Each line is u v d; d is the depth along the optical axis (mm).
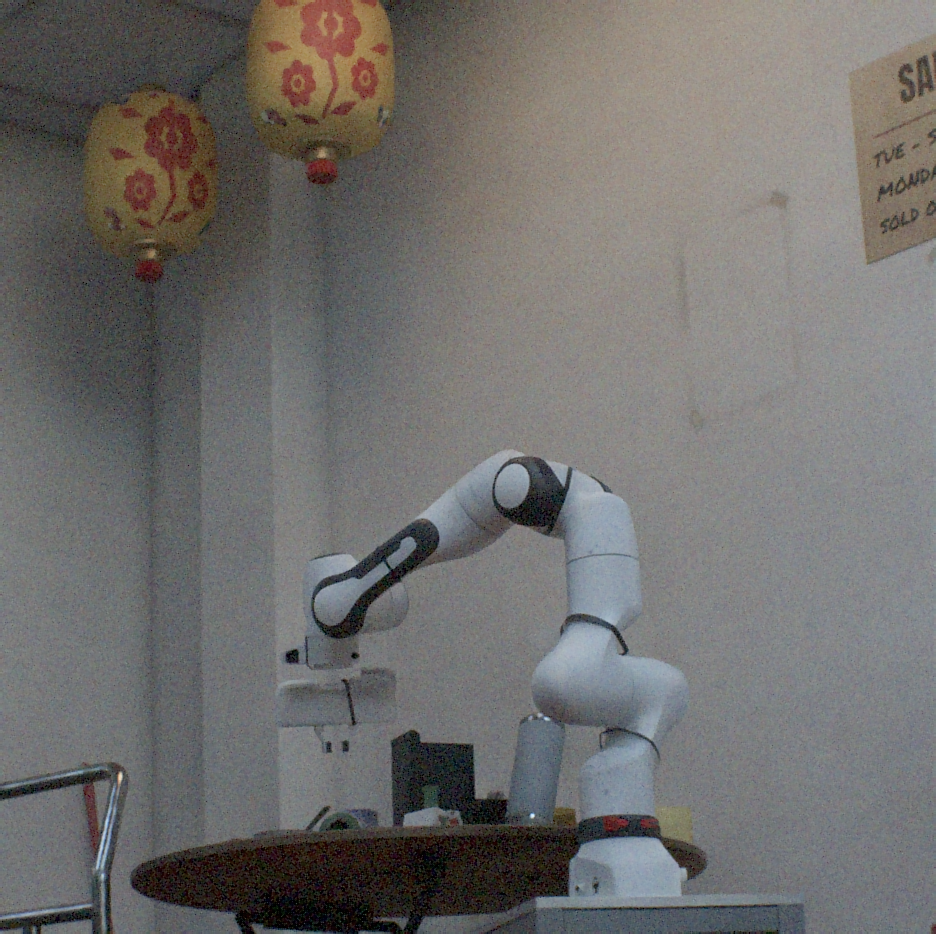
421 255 5302
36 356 5924
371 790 5126
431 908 4470
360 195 5529
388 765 5094
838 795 4084
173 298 6120
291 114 4858
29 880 5525
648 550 4569
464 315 5143
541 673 3449
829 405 4257
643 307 4694
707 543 4445
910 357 4121
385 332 5361
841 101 4351
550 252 4949
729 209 4545
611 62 4893
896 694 4020
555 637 4739
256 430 5433
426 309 5254
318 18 4876
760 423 4387
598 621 3482
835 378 4255
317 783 5200
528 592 4827
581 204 4895
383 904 4390
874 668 4070
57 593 5786
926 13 4214
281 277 5509
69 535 5851
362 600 3757
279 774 5145
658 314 4656
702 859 4006
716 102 4621
